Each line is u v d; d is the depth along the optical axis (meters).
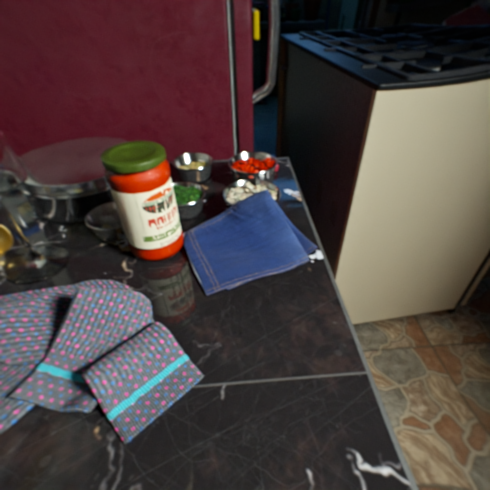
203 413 0.290
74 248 0.473
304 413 0.289
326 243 1.182
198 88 0.688
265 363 0.327
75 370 0.315
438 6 1.996
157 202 0.389
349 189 0.944
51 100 0.683
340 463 0.259
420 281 1.163
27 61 0.643
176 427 0.281
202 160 0.655
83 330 0.331
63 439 0.277
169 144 0.760
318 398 0.300
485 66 0.734
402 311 1.265
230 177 0.645
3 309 0.349
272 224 0.455
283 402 0.297
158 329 0.332
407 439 0.976
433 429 0.999
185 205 0.498
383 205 0.907
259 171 0.592
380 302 1.201
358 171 0.827
